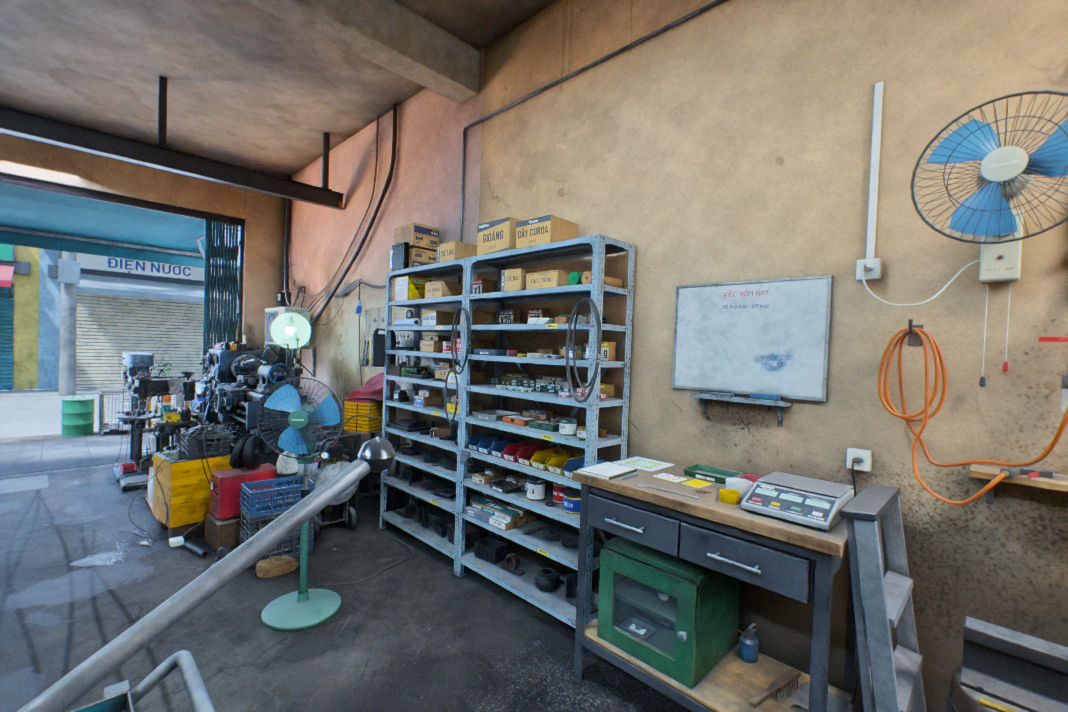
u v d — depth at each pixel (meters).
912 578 1.642
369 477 4.285
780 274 1.951
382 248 4.342
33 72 3.835
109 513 3.766
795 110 1.916
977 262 1.533
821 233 1.847
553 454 2.509
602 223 2.591
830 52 1.831
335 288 4.869
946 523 1.581
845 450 1.785
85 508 3.855
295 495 3.092
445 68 3.155
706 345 2.157
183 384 4.698
